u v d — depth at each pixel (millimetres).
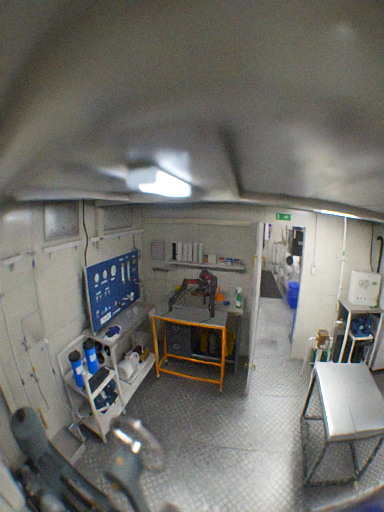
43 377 1342
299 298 2967
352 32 55
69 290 1833
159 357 3258
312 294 2896
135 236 3266
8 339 960
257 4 70
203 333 3140
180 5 81
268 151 592
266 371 2940
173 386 2651
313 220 2727
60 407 1510
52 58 113
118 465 653
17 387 970
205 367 3087
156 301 3628
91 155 665
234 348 3252
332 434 965
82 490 668
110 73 130
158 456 1615
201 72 149
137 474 685
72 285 1882
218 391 2594
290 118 227
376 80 80
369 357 2436
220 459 1628
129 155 756
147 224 3435
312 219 2729
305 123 225
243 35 99
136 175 902
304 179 898
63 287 1739
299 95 159
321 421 1841
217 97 239
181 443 1807
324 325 2905
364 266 2561
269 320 4582
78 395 1847
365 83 93
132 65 128
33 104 129
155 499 1164
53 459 808
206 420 2125
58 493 586
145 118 271
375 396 1087
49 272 1532
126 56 114
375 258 2471
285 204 1664
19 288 1139
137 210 3267
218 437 1894
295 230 4770
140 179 900
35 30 77
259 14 76
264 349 3513
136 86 162
